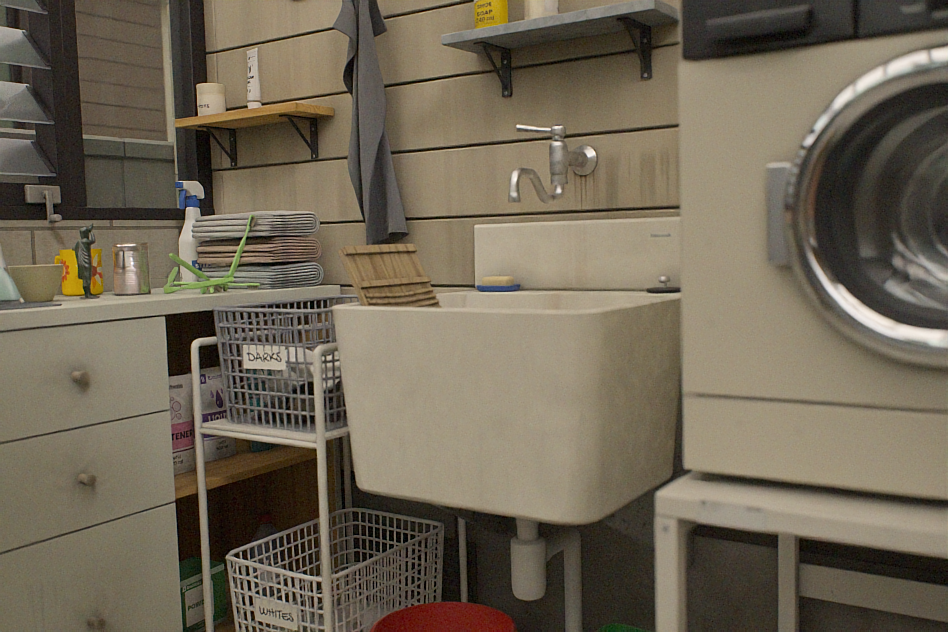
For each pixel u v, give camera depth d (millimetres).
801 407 1159
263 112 2185
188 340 2420
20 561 1591
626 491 1511
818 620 1698
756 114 1158
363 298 1682
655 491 1654
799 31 1118
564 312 1369
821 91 1113
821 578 1649
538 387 1409
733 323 1196
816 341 1141
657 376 1576
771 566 1738
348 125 2216
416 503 2197
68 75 2139
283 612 1807
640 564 1887
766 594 1748
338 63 2217
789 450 1172
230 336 1898
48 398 1628
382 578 2171
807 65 1120
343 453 2234
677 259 1765
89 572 1701
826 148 1074
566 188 1909
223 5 2415
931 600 1551
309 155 2292
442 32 2046
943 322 1036
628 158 1828
